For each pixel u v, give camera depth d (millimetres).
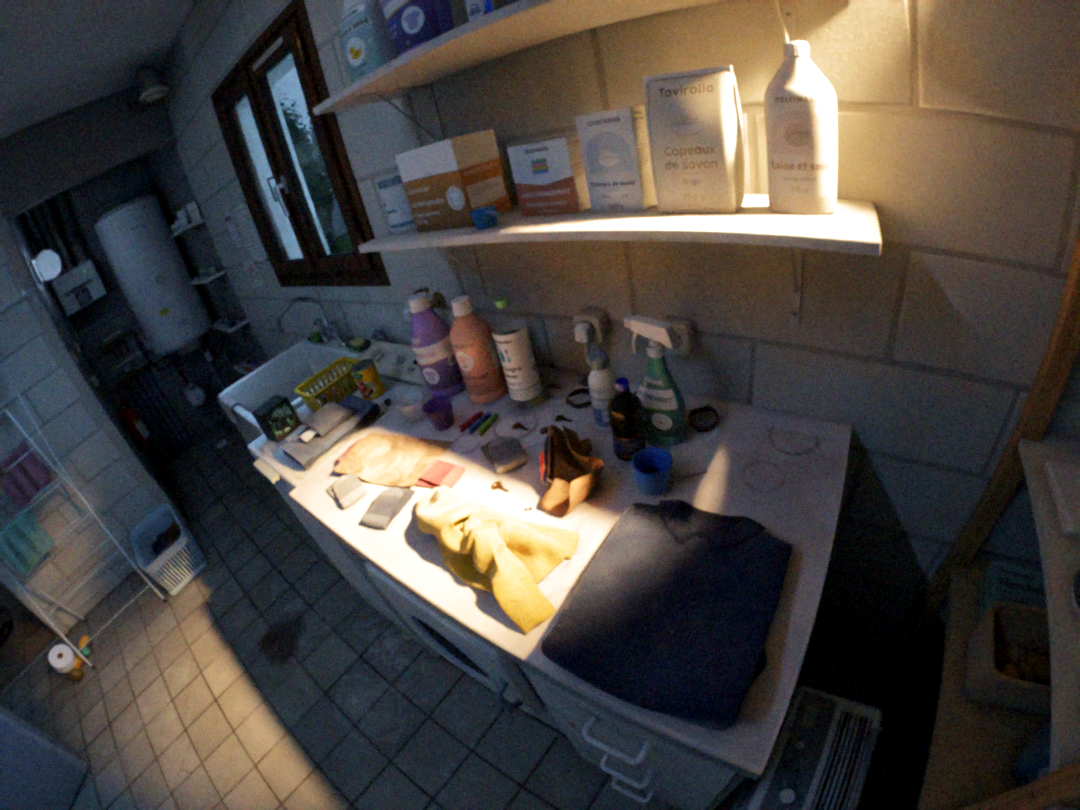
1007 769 376
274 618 1675
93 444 1786
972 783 390
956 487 692
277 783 1066
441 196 804
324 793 1046
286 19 943
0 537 1154
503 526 703
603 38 631
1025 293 464
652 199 663
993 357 543
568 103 741
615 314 970
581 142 642
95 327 2419
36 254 1918
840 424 785
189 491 2626
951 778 415
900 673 1030
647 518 676
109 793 913
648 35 592
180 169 2014
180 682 1399
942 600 786
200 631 1633
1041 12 248
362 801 1028
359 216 1267
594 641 514
